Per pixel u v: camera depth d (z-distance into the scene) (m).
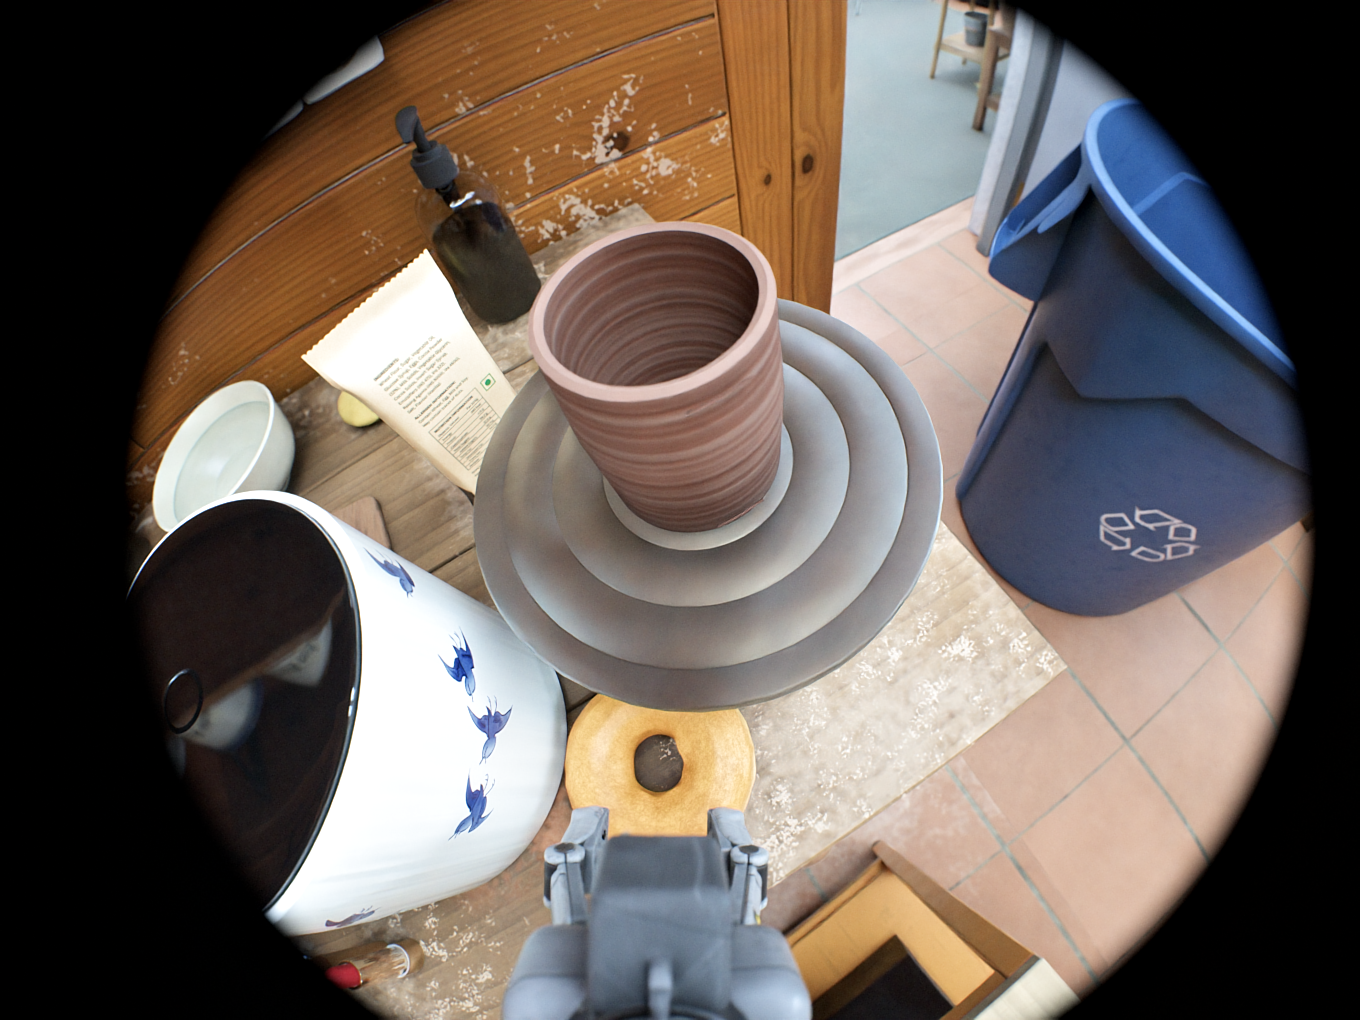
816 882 0.906
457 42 0.330
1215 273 0.780
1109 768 0.914
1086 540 0.803
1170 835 0.839
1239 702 0.914
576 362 0.189
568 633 0.211
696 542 0.221
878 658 0.300
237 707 0.148
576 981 0.079
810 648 0.196
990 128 1.823
